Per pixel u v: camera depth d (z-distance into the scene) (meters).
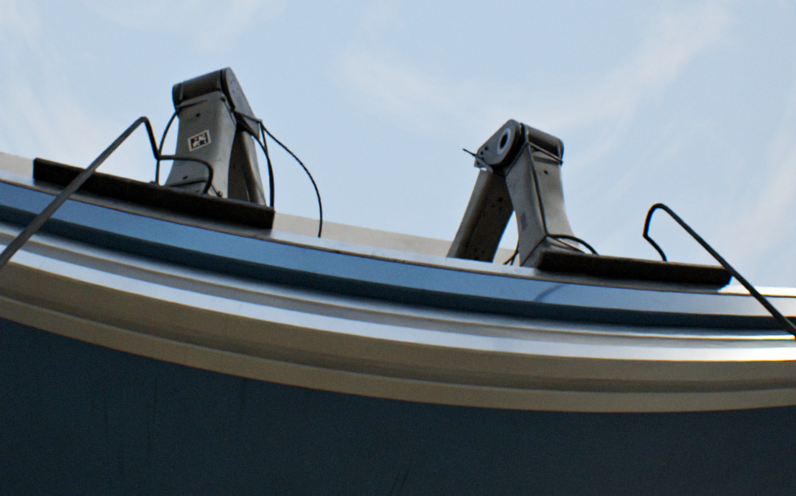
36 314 0.335
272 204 0.818
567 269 0.457
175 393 0.399
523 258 0.657
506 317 0.378
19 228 0.365
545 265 0.456
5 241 0.354
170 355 0.340
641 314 0.386
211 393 0.398
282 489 0.421
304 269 0.379
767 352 0.358
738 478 0.433
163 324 0.346
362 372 0.344
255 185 0.803
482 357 0.340
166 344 0.338
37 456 0.419
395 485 0.420
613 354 0.348
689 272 0.460
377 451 0.411
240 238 0.401
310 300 0.363
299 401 0.399
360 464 0.414
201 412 0.403
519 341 0.353
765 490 0.440
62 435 0.412
